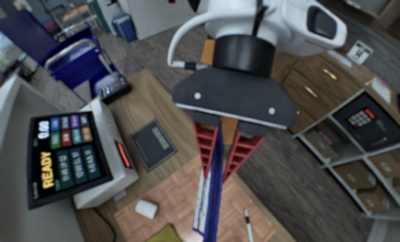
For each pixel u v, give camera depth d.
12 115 0.245
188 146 0.433
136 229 0.303
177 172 0.390
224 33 0.097
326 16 0.063
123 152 0.379
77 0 2.935
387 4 0.238
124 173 0.303
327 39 0.070
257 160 1.117
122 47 2.183
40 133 0.213
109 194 0.315
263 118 0.118
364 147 0.589
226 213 0.328
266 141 1.204
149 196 0.353
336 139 0.973
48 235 0.187
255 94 0.113
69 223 0.267
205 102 0.128
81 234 0.278
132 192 0.358
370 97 0.474
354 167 0.716
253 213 0.323
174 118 0.487
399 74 0.387
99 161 0.265
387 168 0.485
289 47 0.111
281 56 0.835
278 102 0.110
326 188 0.932
